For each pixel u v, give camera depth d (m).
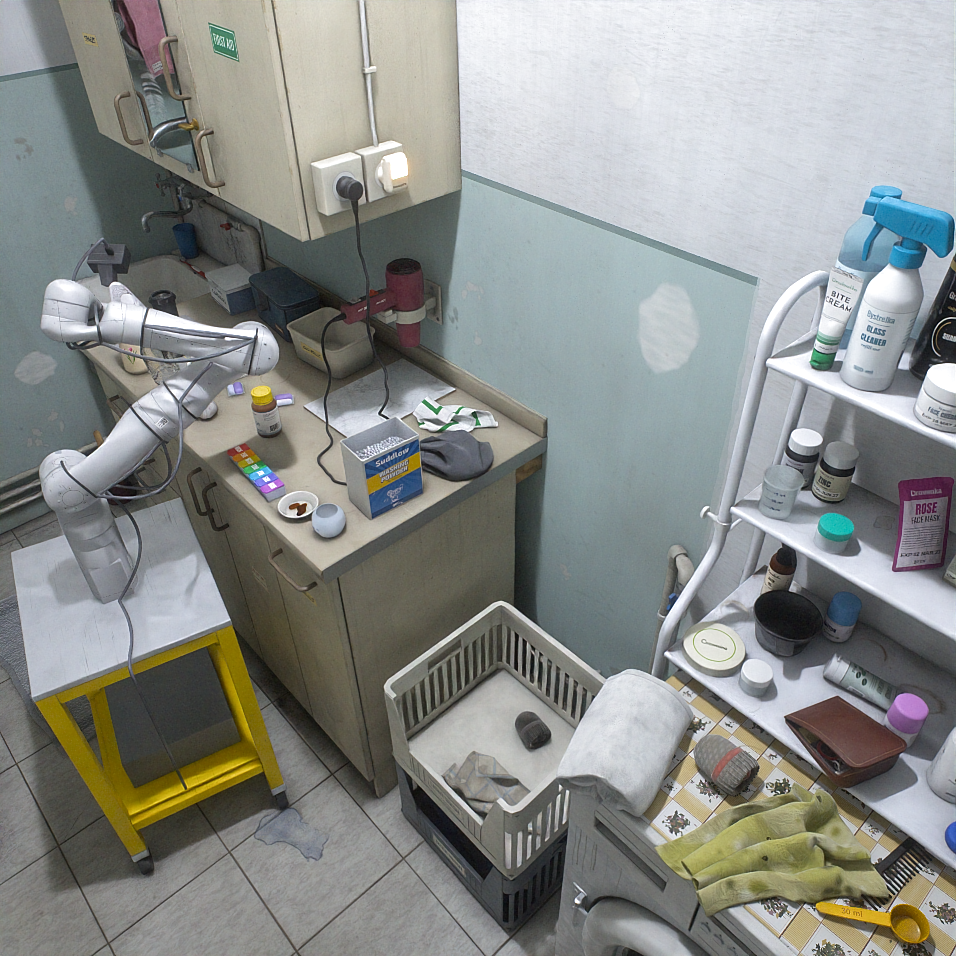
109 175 2.549
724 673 1.255
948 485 1.058
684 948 1.167
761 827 1.106
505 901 1.847
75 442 2.892
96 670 1.520
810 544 1.130
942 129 0.945
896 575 1.082
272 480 1.641
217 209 2.493
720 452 1.424
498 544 1.879
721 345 1.319
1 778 2.134
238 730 1.980
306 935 1.822
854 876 1.067
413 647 1.838
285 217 1.438
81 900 1.891
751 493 1.215
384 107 1.416
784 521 1.167
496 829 1.557
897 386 0.976
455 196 1.653
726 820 1.103
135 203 2.643
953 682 1.244
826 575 1.370
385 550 1.600
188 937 1.824
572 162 1.383
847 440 1.223
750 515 1.178
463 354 1.885
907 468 1.170
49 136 2.387
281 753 2.175
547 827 1.717
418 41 1.401
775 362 1.024
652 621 1.798
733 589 1.557
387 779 2.047
